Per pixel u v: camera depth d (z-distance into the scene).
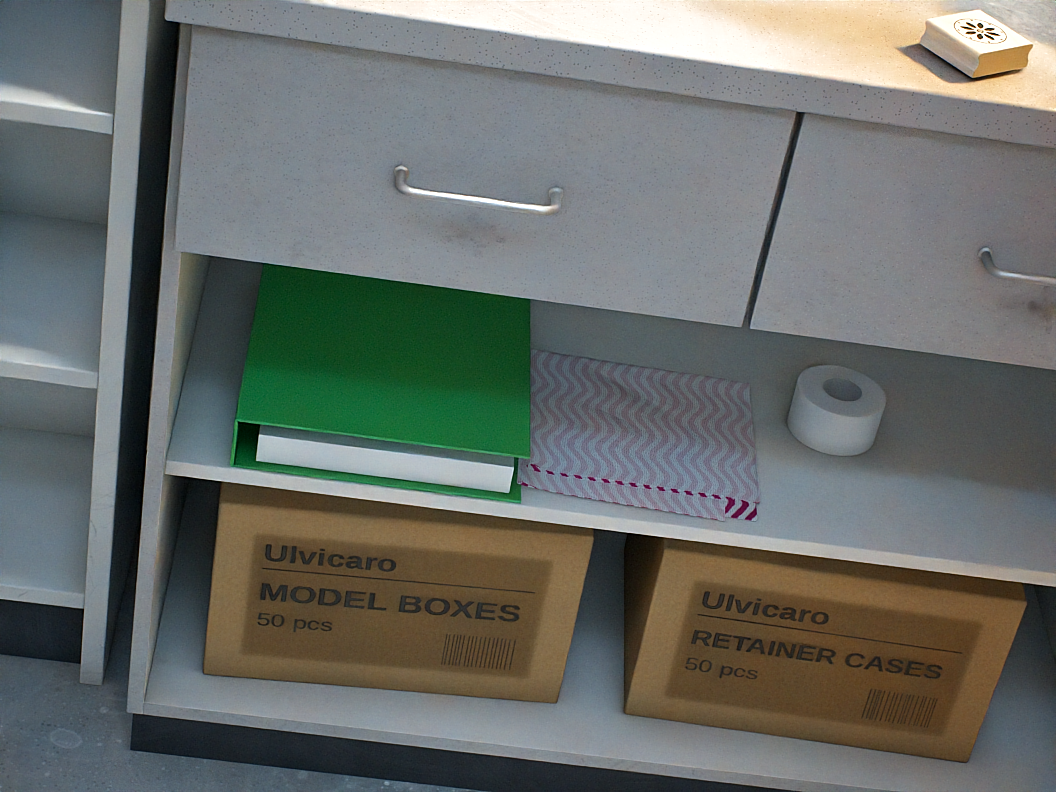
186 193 1.868
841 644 2.250
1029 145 1.840
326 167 1.854
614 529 2.120
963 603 2.214
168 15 1.765
